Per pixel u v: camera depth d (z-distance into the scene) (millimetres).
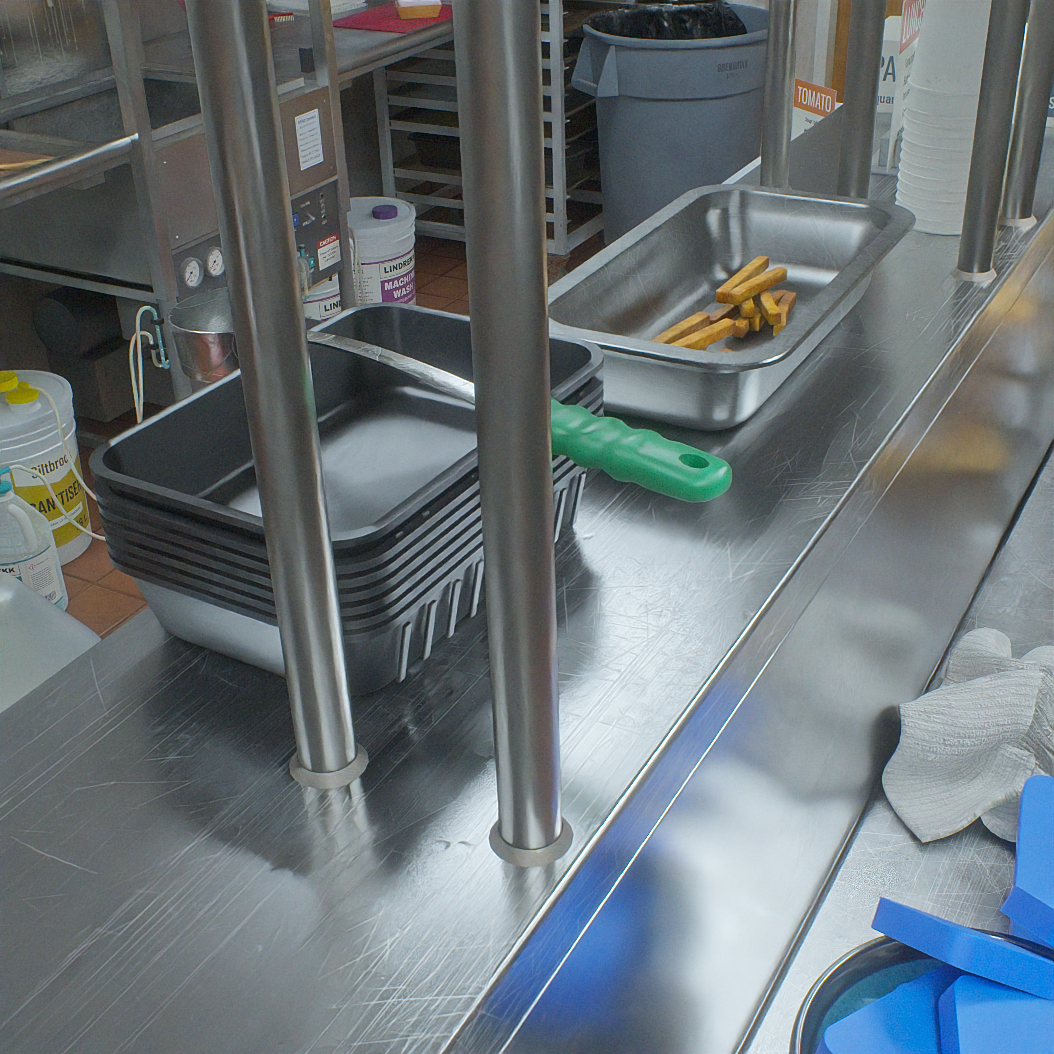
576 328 845
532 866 548
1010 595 1287
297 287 492
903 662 1059
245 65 446
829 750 901
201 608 651
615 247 967
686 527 766
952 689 1064
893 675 1036
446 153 4497
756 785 759
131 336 3094
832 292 880
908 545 974
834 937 942
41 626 846
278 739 621
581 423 620
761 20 4072
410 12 3842
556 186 4215
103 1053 478
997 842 1014
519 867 547
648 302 994
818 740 866
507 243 423
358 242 3953
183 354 779
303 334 501
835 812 963
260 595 611
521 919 524
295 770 599
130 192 2831
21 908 538
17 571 2850
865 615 903
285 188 474
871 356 953
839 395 902
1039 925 826
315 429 521
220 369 771
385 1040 479
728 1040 838
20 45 3201
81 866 557
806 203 1046
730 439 854
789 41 1199
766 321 1010
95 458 648
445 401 796
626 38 3794
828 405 890
